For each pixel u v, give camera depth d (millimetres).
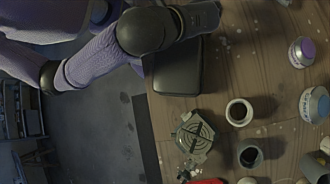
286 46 350
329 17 262
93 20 732
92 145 1782
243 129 394
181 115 414
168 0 480
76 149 1900
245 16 393
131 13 202
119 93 1639
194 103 444
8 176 1419
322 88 237
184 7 268
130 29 200
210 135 372
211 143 377
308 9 301
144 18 199
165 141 474
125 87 1612
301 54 275
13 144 1708
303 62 278
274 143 359
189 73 370
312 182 201
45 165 1834
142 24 199
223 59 416
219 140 415
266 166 362
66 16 402
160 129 480
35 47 2480
